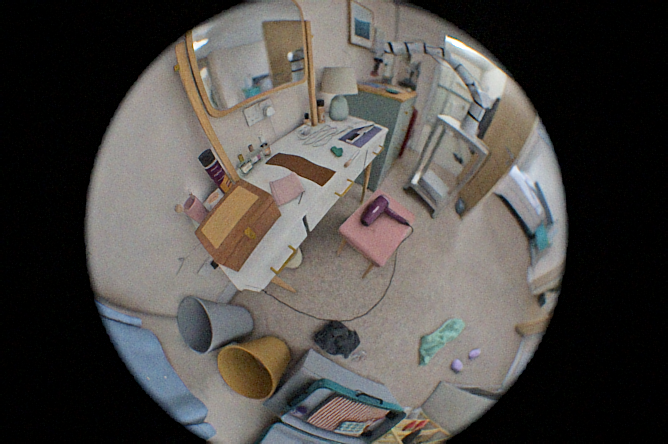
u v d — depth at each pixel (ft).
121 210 0.455
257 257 1.283
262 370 2.203
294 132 2.253
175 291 1.619
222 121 1.245
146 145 0.518
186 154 1.088
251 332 2.940
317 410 1.095
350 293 3.406
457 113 6.174
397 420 0.725
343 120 2.424
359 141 2.047
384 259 2.253
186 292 1.887
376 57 1.822
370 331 2.956
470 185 3.879
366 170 3.285
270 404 1.188
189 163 1.191
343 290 3.445
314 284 3.529
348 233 2.470
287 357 2.425
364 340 2.861
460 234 3.959
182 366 0.829
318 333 2.854
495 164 2.242
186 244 1.652
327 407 1.126
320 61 1.534
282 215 1.474
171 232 1.331
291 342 2.876
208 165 1.192
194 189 1.443
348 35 1.168
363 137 2.106
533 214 2.405
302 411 1.046
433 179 3.988
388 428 0.629
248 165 1.711
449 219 4.238
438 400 1.201
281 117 1.969
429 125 7.877
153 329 0.849
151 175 0.763
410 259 3.707
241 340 2.810
